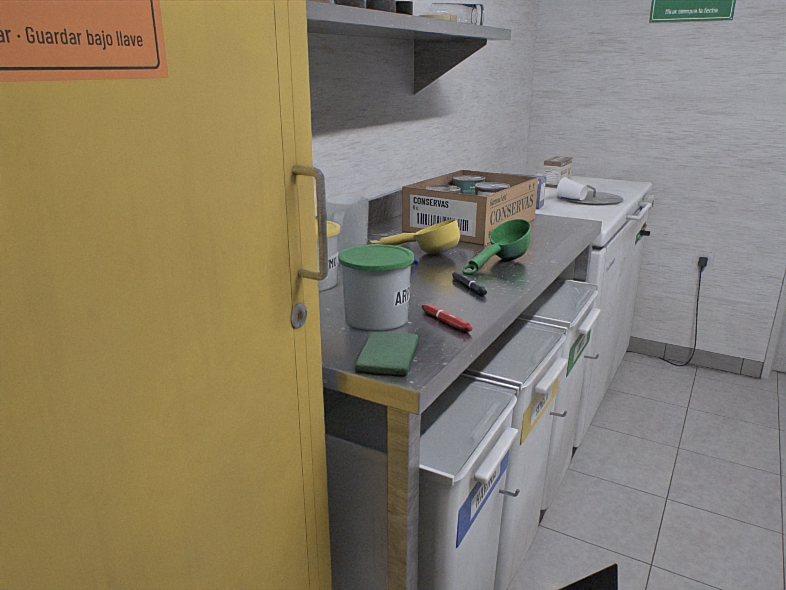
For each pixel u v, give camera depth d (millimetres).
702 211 2724
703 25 2511
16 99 480
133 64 563
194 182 651
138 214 597
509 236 1548
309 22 1105
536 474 1601
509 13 2522
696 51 2551
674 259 2843
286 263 811
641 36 2635
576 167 2938
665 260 2865
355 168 1728
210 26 633
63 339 551
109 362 597
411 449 953
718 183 2659
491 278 1374
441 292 1289
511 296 1266
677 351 2964
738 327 2795
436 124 2119
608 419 2492
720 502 2016
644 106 2712
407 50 1863
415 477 987
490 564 1360
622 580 1710
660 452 2278
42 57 491
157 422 664
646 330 3008
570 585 1143
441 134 2167
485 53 2380
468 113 2338
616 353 2672
